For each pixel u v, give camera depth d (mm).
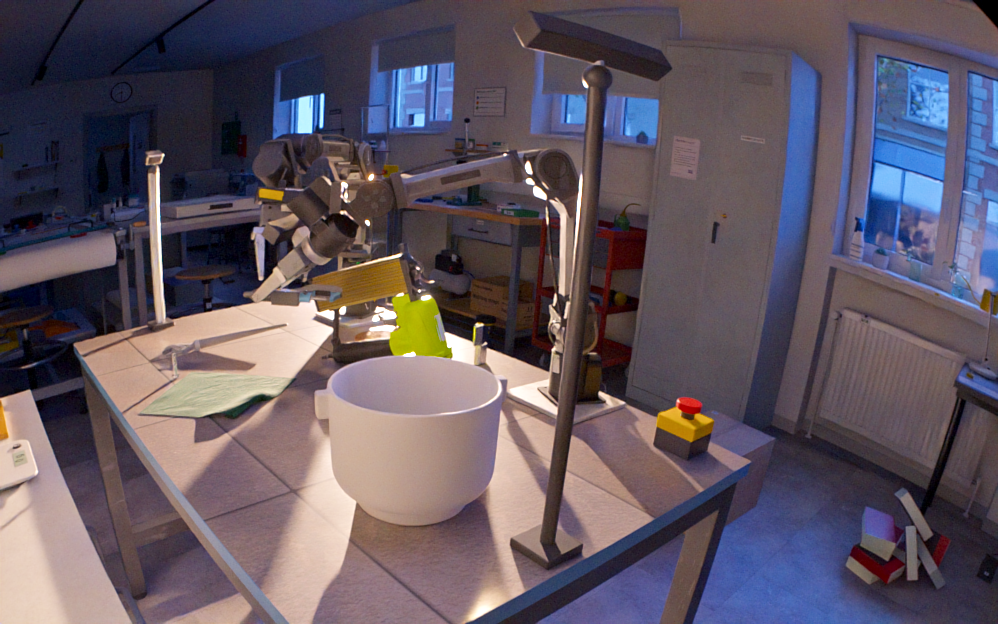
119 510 1616
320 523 758
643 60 472
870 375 2662
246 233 7304
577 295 579
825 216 2544
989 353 2167
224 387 1126
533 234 3484
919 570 2029
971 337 2226
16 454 927
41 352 3012
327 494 816
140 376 1181
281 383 1147
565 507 814
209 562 1953
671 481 889
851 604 1860
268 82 5966
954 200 2080
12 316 2630
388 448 678
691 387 3038
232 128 6660
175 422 993
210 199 2941
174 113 6895
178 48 5135
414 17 4091
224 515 762
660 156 2701
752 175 2380
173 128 6999
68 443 2641
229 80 6641
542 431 1012
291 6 3994
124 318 2657
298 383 1152
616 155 3357
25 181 6023
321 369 1220
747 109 2253
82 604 655
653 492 859
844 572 2022
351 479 723
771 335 2733
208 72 6873
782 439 3028
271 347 1338
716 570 2027
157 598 1781
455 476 707
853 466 2812
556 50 442
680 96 2476
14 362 3708
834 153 2363
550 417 1062
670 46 2384
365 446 688
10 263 2025
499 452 940
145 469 2454
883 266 2433
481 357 1271
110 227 2593
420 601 644
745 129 2307
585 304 584
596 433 1017
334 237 919
